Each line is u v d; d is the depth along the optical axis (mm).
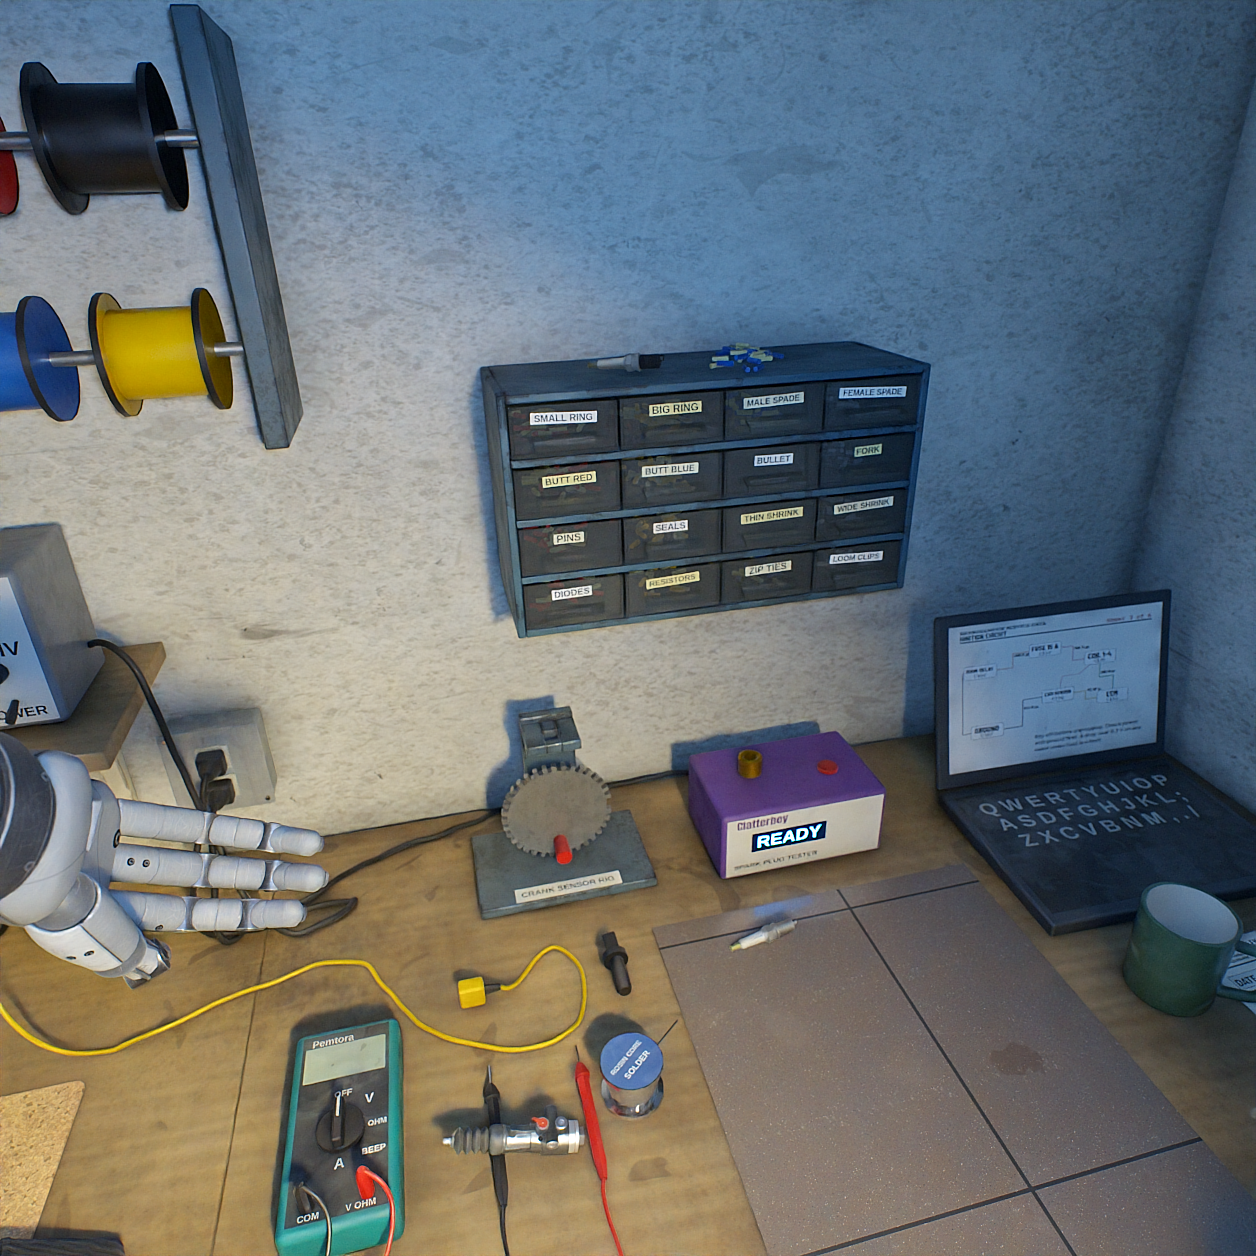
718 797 980
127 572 904
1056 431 1102
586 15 791
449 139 807
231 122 681
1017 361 1046
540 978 878
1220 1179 681
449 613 1010
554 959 899
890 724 1246
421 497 944
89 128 635
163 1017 848
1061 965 875
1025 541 1164
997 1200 671
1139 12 906
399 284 849
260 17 736
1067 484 1141
